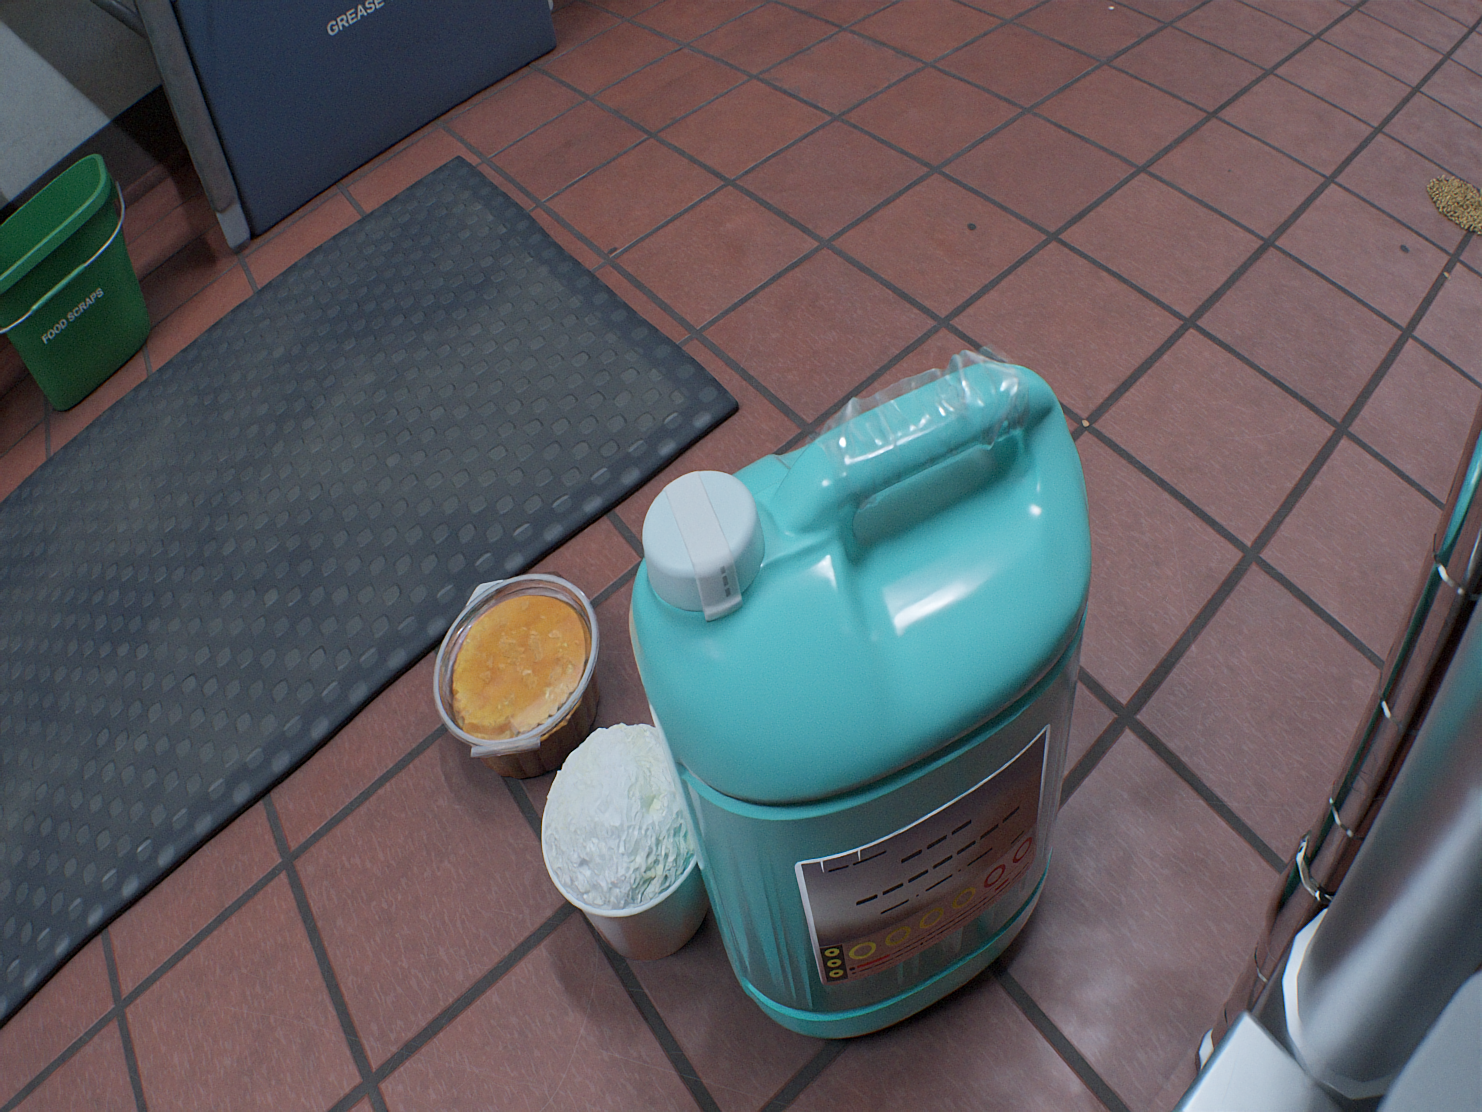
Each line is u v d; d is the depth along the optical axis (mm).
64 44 1186
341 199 1171
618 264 948
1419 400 684
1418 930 161
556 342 875
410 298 970
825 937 400
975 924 438
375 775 639
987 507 354
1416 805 157
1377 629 573
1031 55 1098
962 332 806
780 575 332
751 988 470
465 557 734
